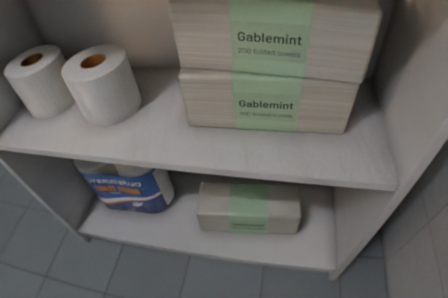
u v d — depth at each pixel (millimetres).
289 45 328
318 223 728
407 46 362
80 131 470
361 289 681
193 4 314
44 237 825
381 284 684
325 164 395
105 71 408
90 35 544
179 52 371
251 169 397
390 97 421
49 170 633
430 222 521
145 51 557
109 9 494
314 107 393
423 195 563
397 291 615
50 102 479
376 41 460
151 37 530
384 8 414
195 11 321
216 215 658
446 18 262
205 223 695
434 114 287
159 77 556
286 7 294
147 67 584
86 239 795
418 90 328
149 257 775
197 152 423
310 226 725
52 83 463
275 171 393
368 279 696
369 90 496
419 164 321
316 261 664
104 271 752
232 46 346
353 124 442
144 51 558
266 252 688
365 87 502
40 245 807
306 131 432
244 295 697
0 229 846
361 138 422
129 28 521
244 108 411
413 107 340
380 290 674
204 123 447
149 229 746
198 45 356
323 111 397
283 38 323
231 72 379
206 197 686
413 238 582
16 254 788
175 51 548
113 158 427
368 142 416
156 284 725
